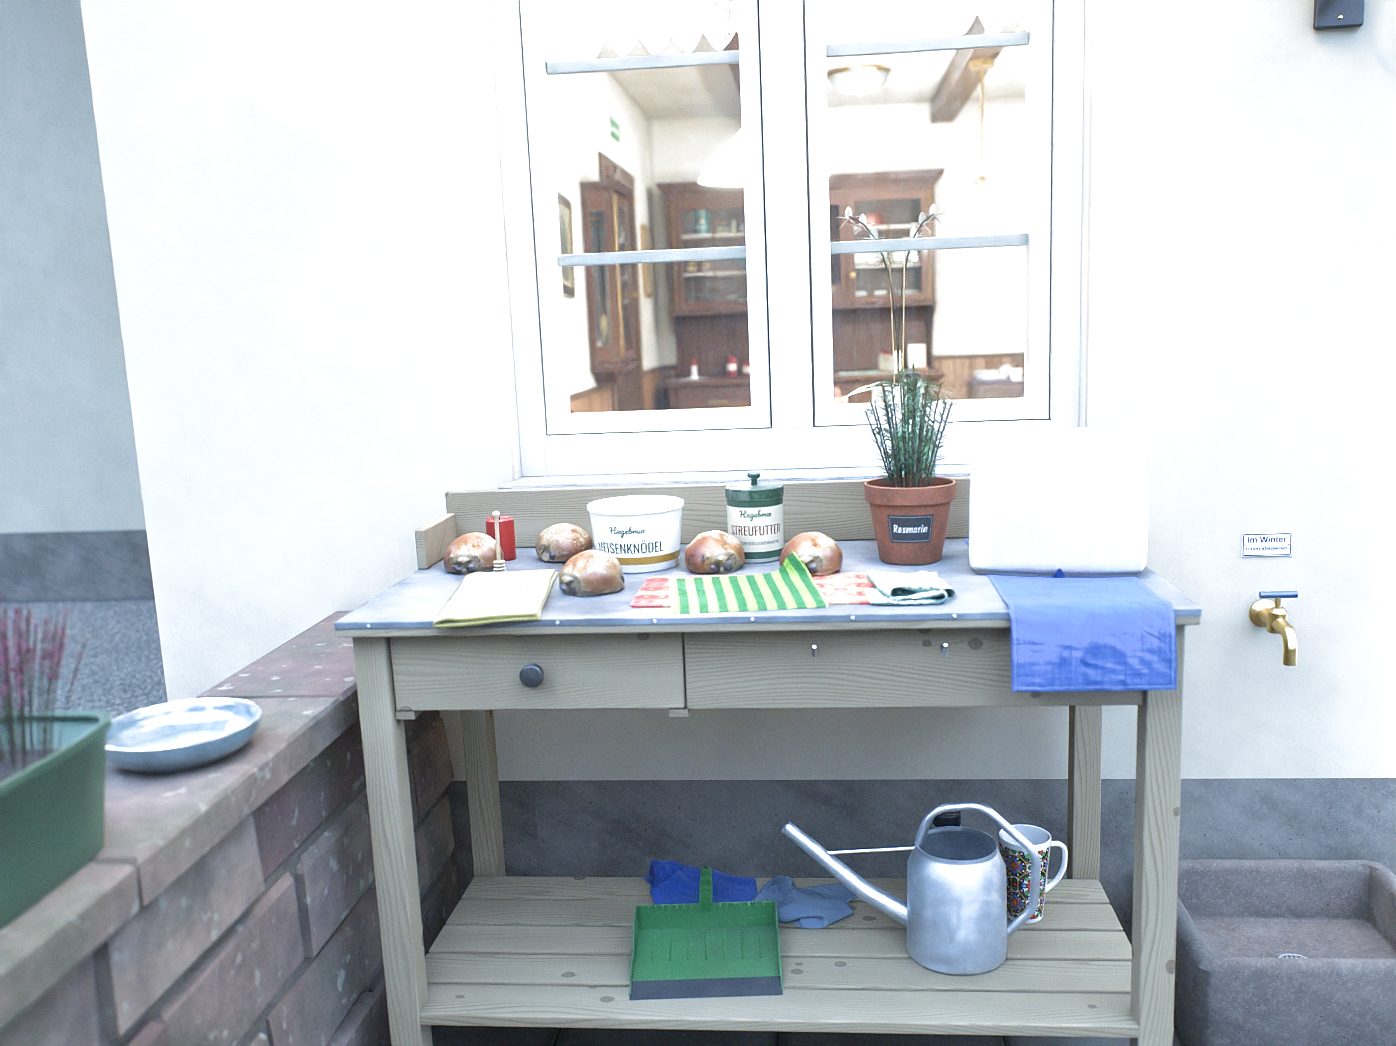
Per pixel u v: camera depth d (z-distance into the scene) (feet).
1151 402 7.206
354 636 5.640
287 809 5.628
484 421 7.609
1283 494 7.230
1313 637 7.366
